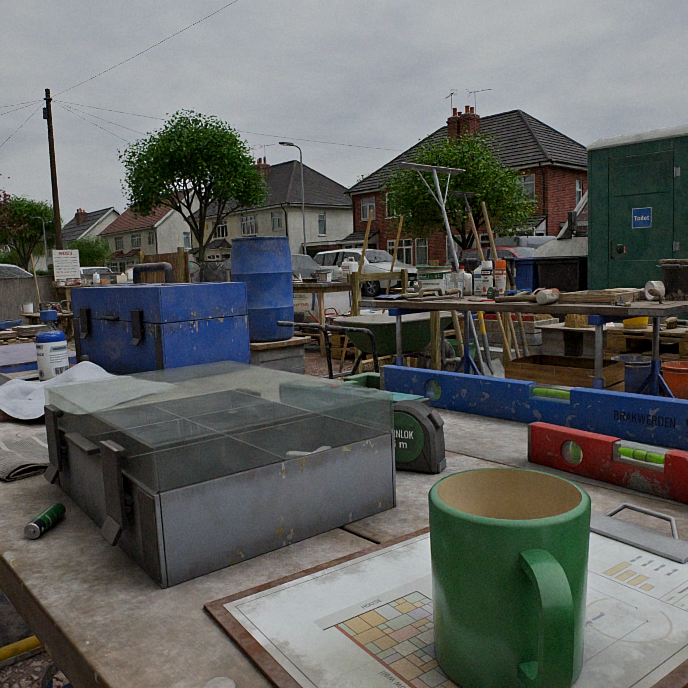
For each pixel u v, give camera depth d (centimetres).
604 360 321.2
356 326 456.7
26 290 1085.3
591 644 34.1
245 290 135.6
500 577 28.8
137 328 126.6
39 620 42.0
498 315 469.2
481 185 1899.7
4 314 1063.5
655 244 624.5
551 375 308.7
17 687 151.0
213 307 130.1
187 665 34.3
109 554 48.5
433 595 32.7
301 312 1045.0
